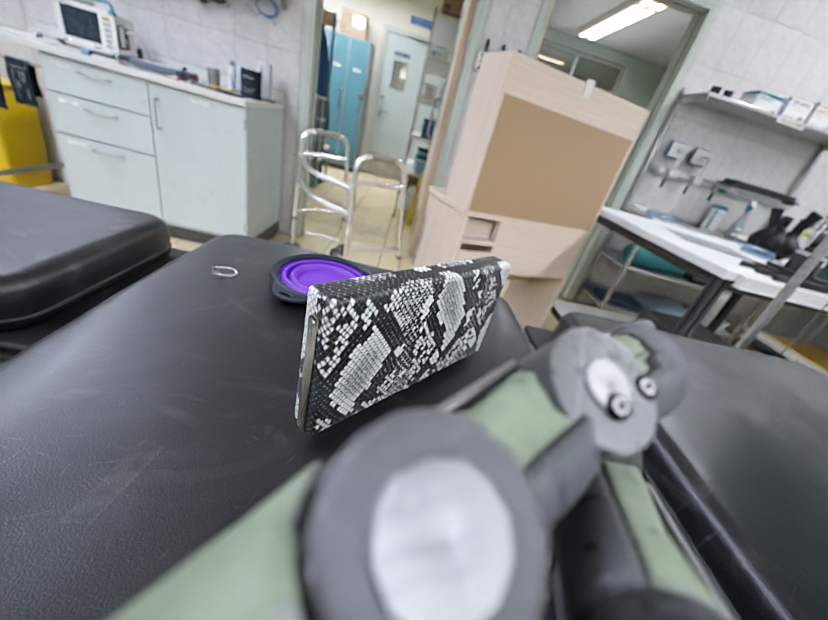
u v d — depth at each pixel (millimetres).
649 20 4080
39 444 183
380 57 5354
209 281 349
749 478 302
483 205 1557
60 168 2499
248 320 312
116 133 1885
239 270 383
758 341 3206
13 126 2150
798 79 2305
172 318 290
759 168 2576
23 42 1674
